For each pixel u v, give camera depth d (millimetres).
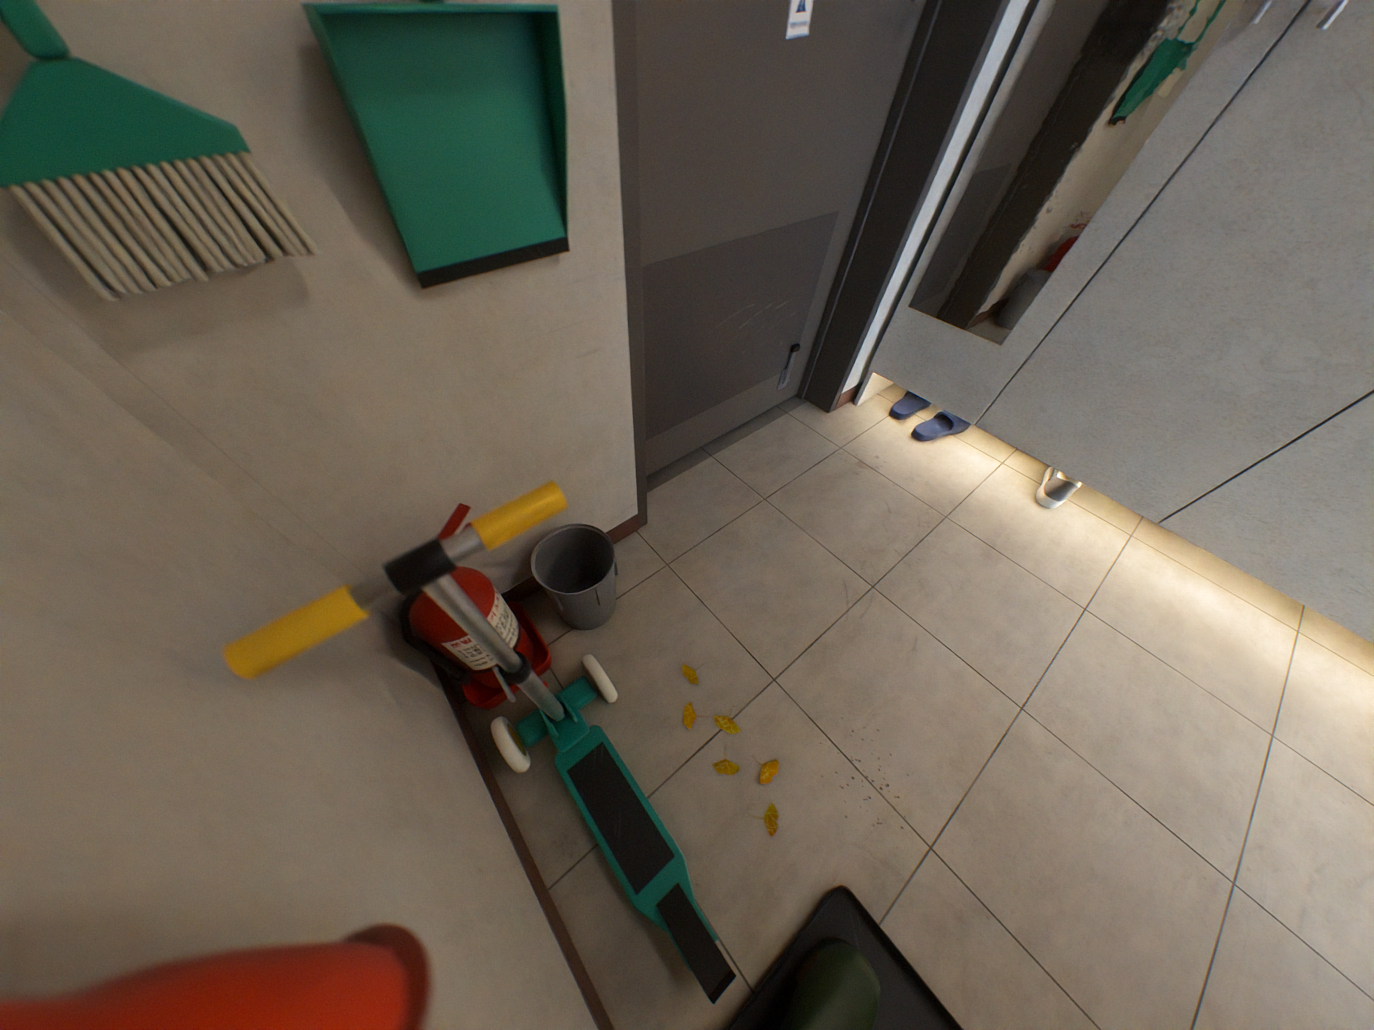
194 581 336
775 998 614
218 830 235
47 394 297
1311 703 890
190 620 308
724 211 829
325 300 420
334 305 427
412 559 308
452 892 424
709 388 1192
